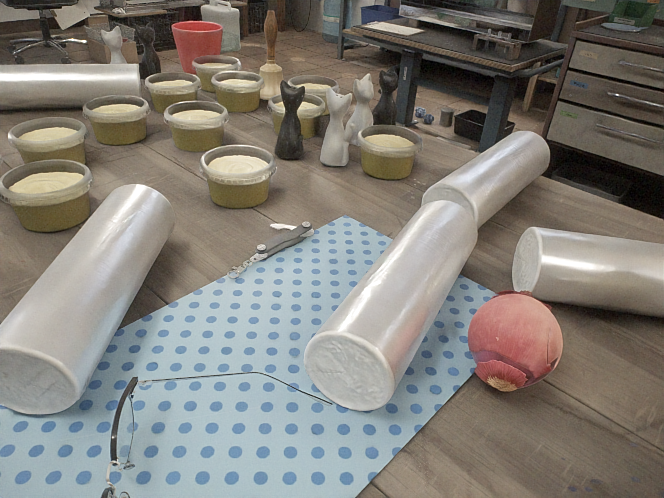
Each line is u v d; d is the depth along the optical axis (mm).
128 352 441
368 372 378
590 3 2927
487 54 1886
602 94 1670
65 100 885
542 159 722
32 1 3423
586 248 494
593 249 493
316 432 386
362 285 430
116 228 470
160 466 355
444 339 478
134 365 429
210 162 678
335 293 525
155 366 430
